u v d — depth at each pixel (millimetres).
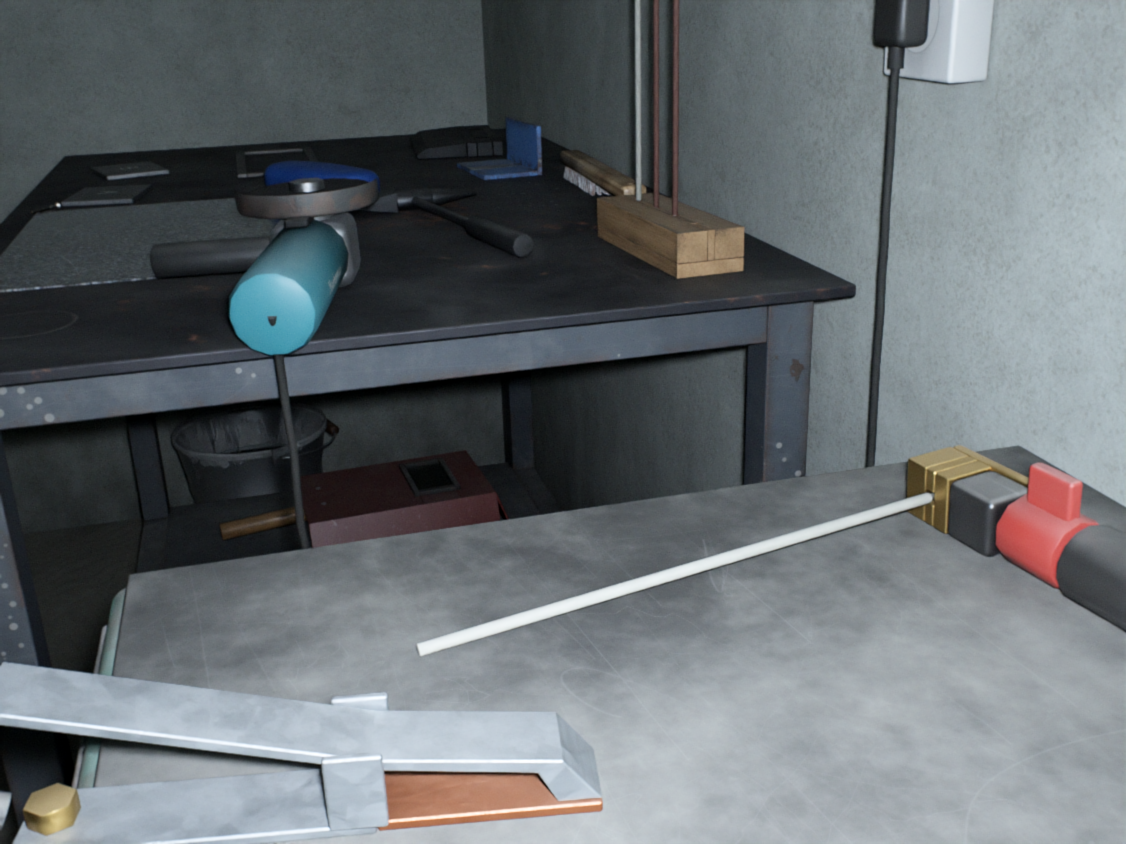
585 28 1609
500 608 480
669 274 945
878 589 486
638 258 1004
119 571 2196
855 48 918
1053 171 710
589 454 1869
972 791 365
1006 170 754
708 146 1233
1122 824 350
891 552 516
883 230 821
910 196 867
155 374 809
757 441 975
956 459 535
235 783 373
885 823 353
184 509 1926
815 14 974
